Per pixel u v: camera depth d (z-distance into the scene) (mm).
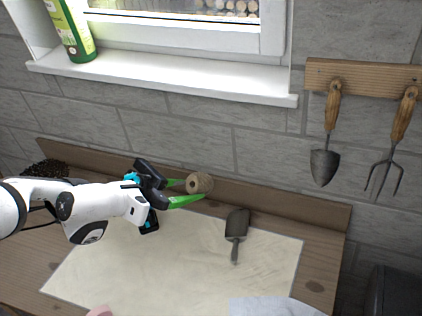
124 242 1166
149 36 1029
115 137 1253
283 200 1109
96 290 1054
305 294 979
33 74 1186
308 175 1024
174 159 1214
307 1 705
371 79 739
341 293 1388
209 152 1120
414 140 823
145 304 1006
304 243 1093
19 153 1605
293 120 911
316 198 1063
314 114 874
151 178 907
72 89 1161
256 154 1044
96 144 1331
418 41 683
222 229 1161
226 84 922
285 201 1109
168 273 1066
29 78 1208
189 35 976
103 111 1178
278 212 1160
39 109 1310
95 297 1038
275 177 1081
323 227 1125
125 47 1120
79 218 810
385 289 736
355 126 854
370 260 1184
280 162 1030
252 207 1195
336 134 890
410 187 919
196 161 1176
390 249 1111
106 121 1209
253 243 1110
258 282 1016
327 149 865
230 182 1149
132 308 1002
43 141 1415
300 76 820
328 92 820
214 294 1004
